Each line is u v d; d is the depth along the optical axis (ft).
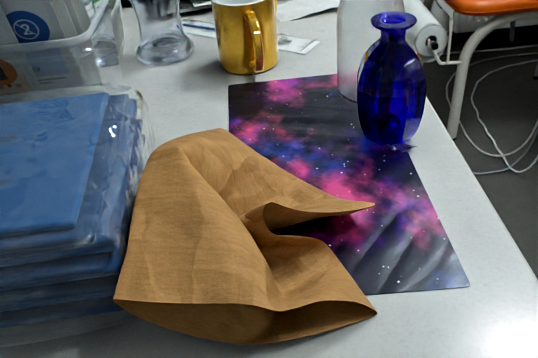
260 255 1.384
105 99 1.792
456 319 1.379
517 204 6.079
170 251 1.329
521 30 9.251
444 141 1.989
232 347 1.369
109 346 1.402
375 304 1.437
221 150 1.738
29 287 1.400
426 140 2.003
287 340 1.371
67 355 1.391
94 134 1.620
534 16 6.275
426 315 1.396
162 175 1.460
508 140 7.039
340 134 2.076
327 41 2.752
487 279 1.471
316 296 1.336
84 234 1.307
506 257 1.527
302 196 1.797
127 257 1.321
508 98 7.841
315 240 1.539
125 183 1.515
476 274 1.488
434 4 8.931
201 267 1.303
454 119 6.961
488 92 8.017
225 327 1.350
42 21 1.912
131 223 1.385
